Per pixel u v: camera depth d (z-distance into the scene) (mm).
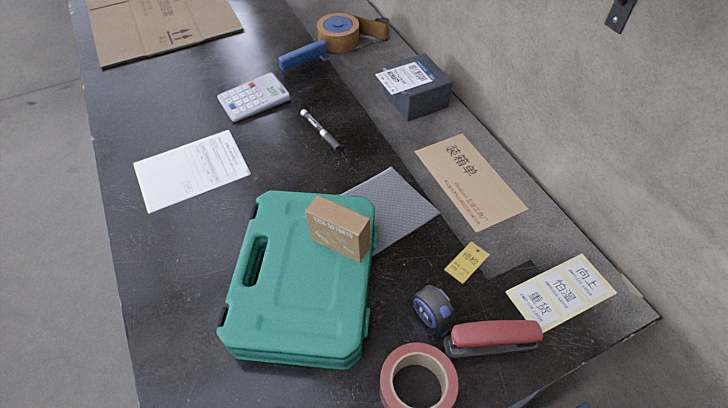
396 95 1030
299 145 990
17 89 2371
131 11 1311
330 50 1178
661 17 582
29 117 2239
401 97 1009
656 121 641
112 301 1644
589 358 708
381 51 1191
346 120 1036
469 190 908
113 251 835
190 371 703
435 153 969
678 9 559
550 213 873
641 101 652
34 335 1570
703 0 529
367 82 1116
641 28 612
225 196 909
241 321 683
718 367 693
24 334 1572
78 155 2080
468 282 789
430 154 968
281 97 1058
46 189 1962
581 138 783
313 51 1135
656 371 818
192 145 994
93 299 1649
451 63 1072
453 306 763
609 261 810
